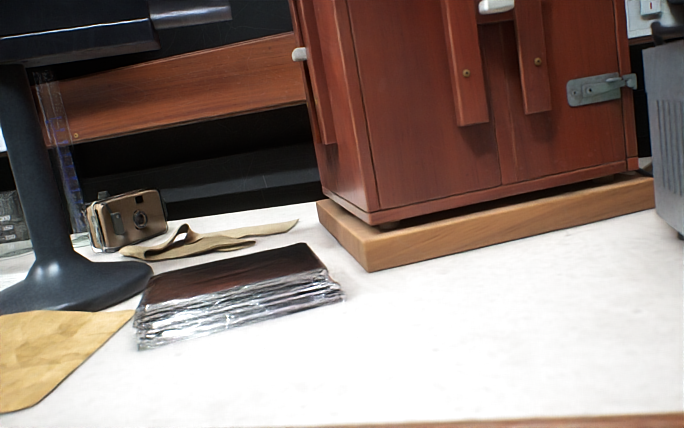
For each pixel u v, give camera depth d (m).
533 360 0.269
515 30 0.456
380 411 0.247
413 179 0.462
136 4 0.492
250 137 0.934
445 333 0.316
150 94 0.862
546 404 0.230
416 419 0.236
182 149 0.964
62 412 0.299
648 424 0.209
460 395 0.249
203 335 0.378
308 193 0.933
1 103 0.488
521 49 0.456
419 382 0.266
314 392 0.274
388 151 0.455
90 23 0.486
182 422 0.267
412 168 0.461
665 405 0.216
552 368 0.258
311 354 0.319
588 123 0.490
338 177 0.563
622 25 0.485
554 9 0.469
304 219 0.753
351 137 0.461
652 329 0.279
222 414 0.268
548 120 0.482
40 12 0.477
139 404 0.293
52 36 0.481
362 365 0.294
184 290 0.400
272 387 0.287
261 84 0.823
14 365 0.379
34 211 0.504
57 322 0.445
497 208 0.486
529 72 0.460
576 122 0.488
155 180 0.958
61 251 0.516
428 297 0.378
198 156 0.960
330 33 0.460
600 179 0.519
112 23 0.490
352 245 0.500
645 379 0.236
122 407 0.293
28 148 0.497
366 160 0.452
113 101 0.877
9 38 0.474
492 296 0.360
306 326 0.363
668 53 0.355
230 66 0.827
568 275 0.374
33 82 0.967
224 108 0.842
